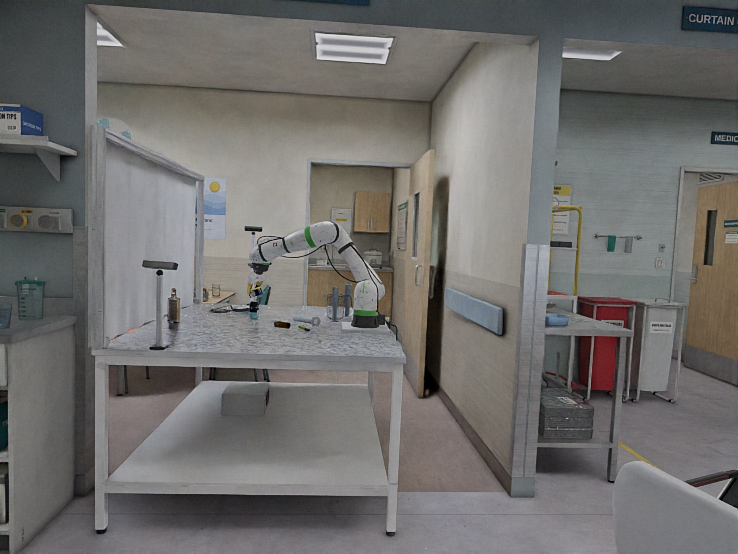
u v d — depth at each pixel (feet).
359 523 7.920
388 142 17.313
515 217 9.174
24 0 7.786
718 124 15.811
